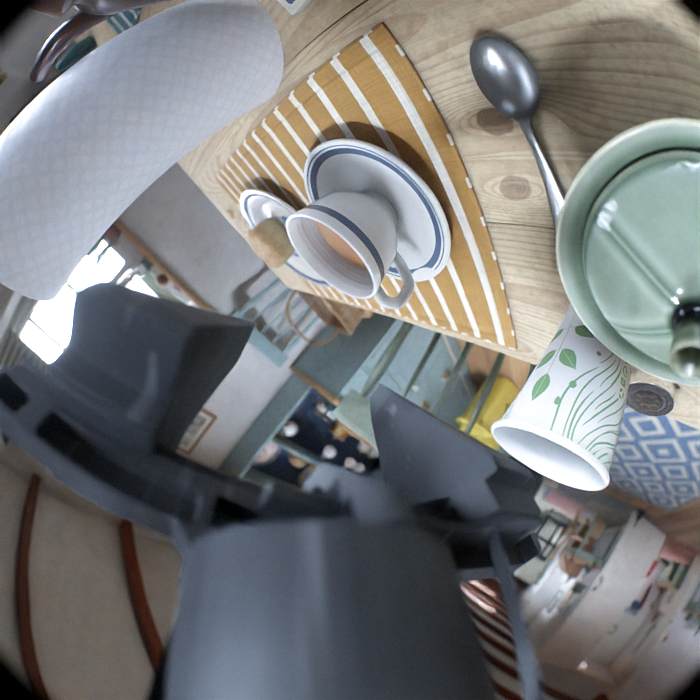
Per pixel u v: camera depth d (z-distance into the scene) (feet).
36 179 0.208
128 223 3.114
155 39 0.219
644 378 0.474
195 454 4.849
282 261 1.218
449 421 7.670
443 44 0.270
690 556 4.238
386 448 0.392
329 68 0.413
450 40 0.257
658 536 5.282
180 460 0.171
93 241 0.430
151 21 0.196
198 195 3.662
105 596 2.184
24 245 0.245
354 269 0.820
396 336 2.345
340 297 1.573
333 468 0.193
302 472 6.615
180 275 3.904
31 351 2.669
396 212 0.686
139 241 3.269
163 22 0.208
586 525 10.939
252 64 0.393
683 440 2.771
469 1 0.174
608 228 0.206
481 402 1.733
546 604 10.857
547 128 0.299
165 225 3.501
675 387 0.418
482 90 0.295
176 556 4.543
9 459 2.194
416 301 1.066
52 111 0.167
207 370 0.242
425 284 0.930
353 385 4.825
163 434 0.181
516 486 0.264
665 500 4.194
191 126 0.423
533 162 0.370
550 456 0.526
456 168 0.485
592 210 0.222
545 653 4.619
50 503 2.688
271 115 0.633
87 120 0.229
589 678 2.982
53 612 1.056
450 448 0.301
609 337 0.327
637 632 5.145
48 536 2.112
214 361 0.252
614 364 0.379
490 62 0.254
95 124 0.246
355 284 0.802
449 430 0.313
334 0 0.252
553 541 16.065
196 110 0.395
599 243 0.229
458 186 0.521
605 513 8.530
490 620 10.448
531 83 0.242
